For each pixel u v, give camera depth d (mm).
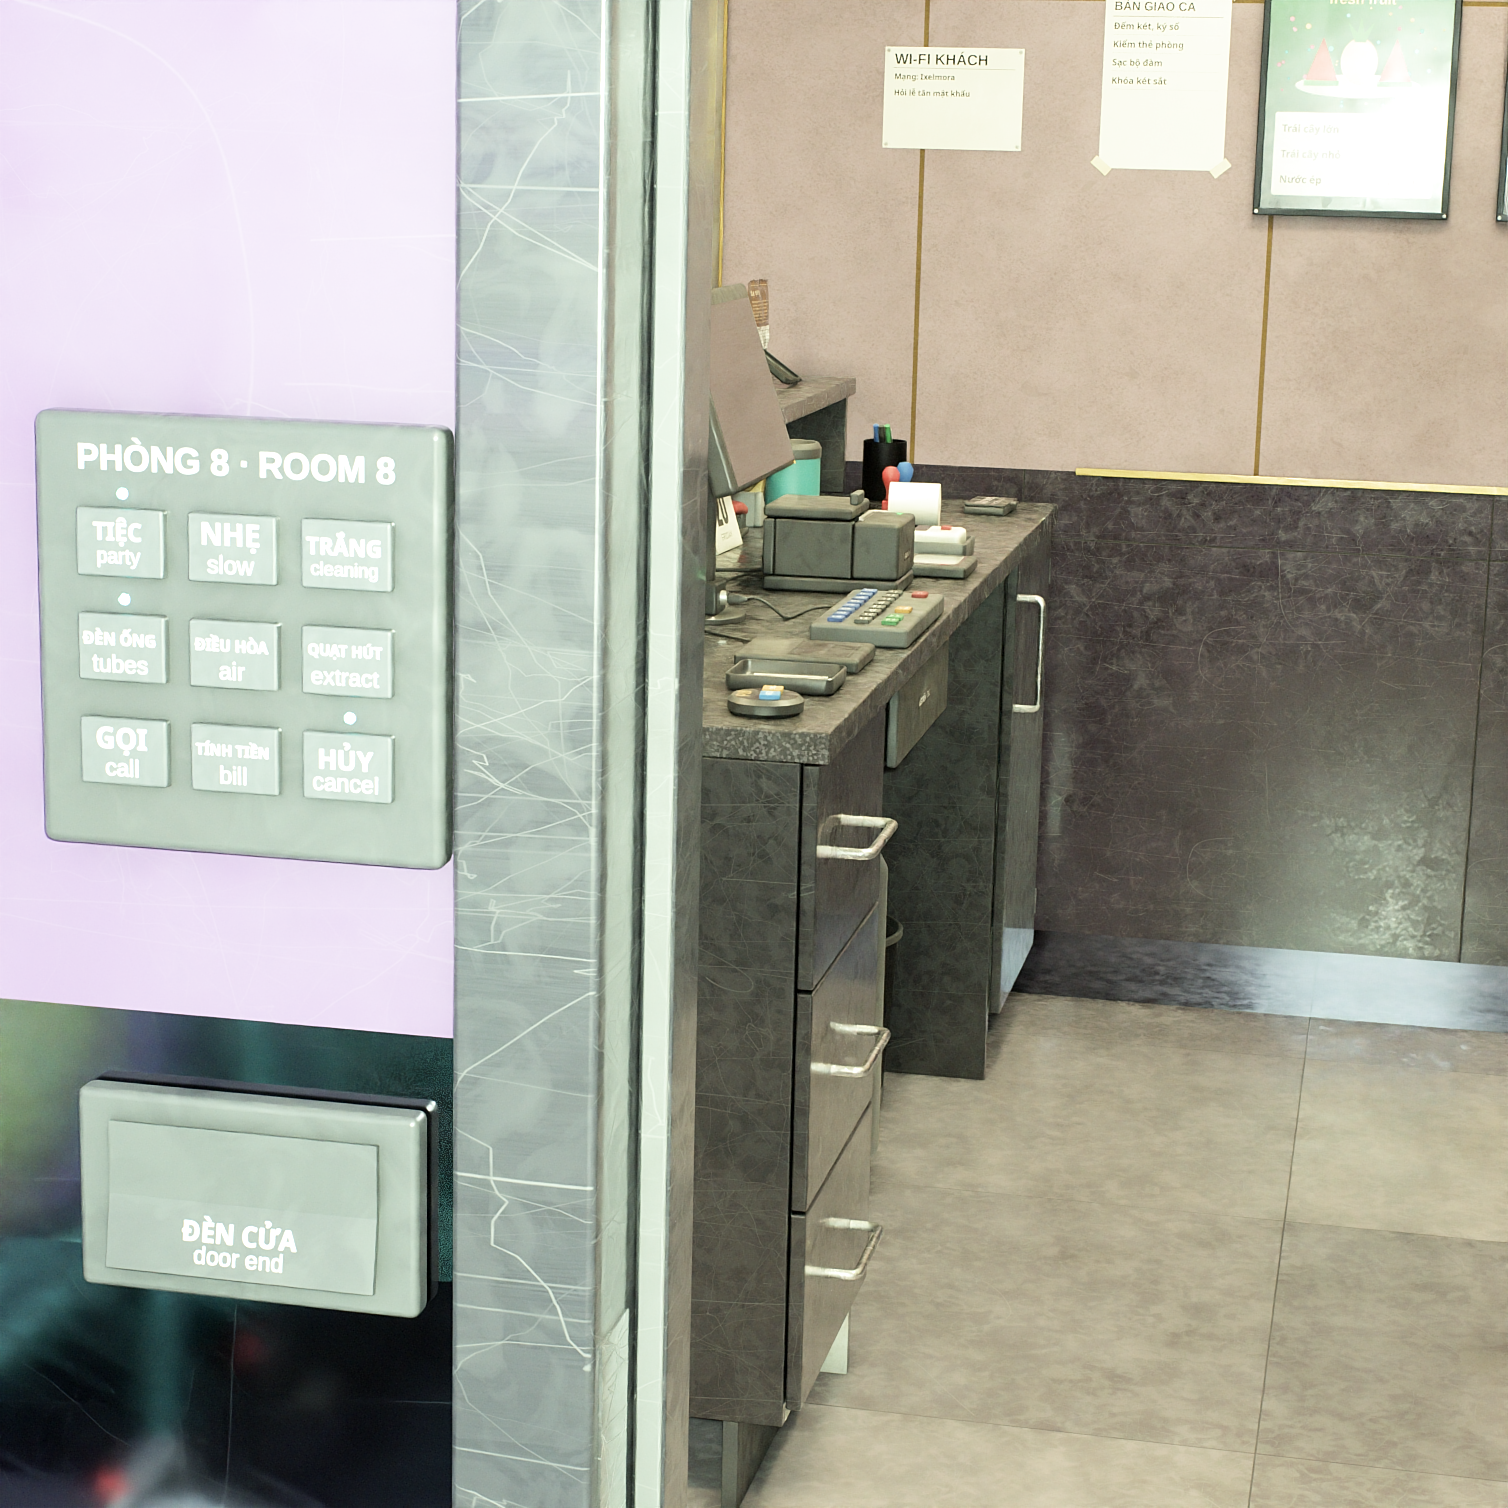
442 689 946
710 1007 3253
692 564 992
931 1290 4028
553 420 921
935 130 5162
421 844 956
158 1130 994
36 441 958
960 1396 3693
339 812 960
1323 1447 3573
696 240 968
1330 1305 4009
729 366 3772
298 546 945
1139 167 5101
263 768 959
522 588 934
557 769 943
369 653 943
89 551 957
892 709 3646
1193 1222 4304
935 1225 4268
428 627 941
